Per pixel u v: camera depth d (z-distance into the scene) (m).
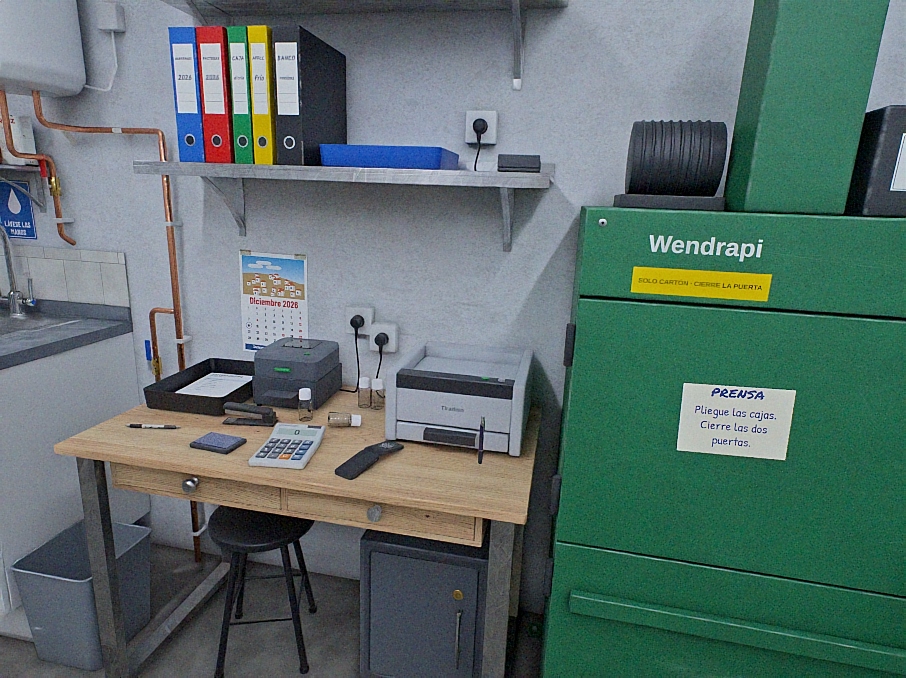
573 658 1.155
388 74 1.561
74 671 1.586
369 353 1.774
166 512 2.106
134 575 1.669
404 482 1.211
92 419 1.812
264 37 1.316
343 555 1.980
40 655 1.612
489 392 1.317
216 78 1.364
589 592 1.112
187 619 1.772
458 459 1.327
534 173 1.254
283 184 1.703
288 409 1.591
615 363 0.994
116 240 1.874
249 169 1.395
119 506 1.960
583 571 1.104
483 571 1.421
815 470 0.964
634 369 0.989
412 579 1.476
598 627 1.126
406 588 1.486
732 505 1.009
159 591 1.905
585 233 0.958
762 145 1.059
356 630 1.765
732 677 1.089
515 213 1.576
